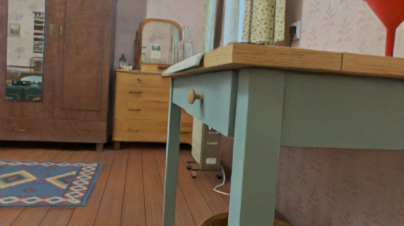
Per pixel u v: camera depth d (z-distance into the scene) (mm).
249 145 470
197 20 3877
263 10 1637
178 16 3833
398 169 951
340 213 1203
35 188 2048
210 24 2943
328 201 1280
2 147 3145
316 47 1424
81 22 3054
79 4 3040
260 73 466
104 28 3093
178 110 1522
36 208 1752
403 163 935
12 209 1719
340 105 504
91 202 1887
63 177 2309
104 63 3118
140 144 3742
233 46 415
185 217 1758
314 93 494
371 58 452
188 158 3182
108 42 3112
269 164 478
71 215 1691
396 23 527
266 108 471
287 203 1614
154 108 3377
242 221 476
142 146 3633
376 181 1035
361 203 1097
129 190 2137
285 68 458
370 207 1055
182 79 1219
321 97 497
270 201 482
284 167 1666
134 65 3703
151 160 3003
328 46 1335
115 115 3309
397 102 522
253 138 470
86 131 3130
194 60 629
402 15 518
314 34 1446
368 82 510
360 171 1109
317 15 1430
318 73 493
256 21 1707
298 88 489
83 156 2990
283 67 442
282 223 1277
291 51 430
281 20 1563
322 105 498
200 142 2470
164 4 3793
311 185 1407
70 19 3035
